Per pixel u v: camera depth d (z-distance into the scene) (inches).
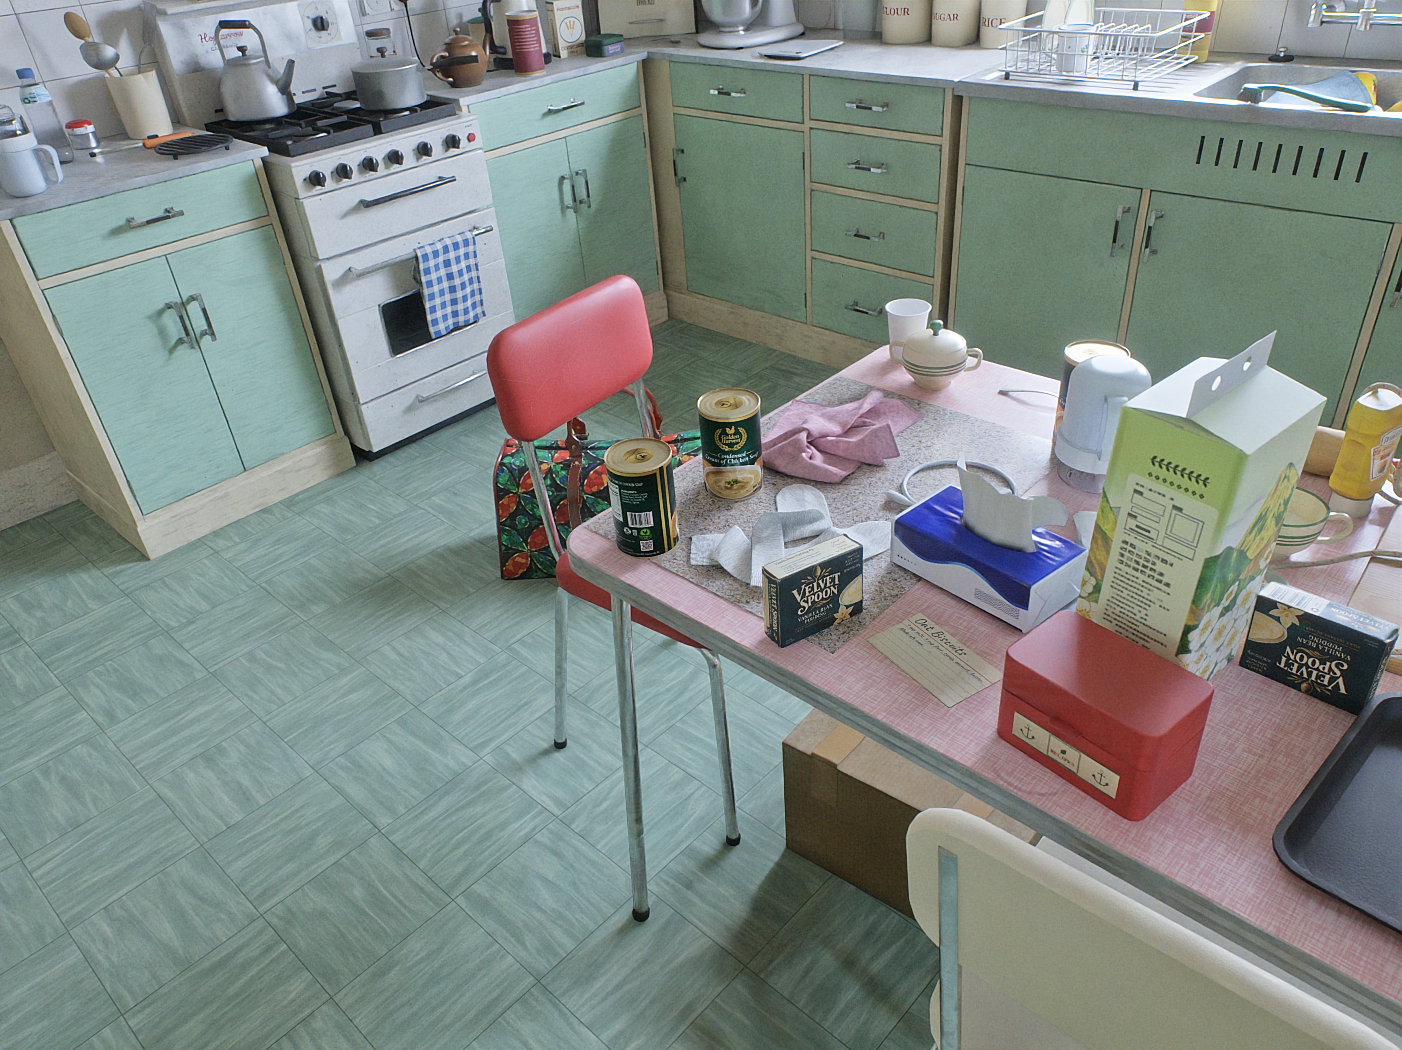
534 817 75.24
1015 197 106.34
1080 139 99.29
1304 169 87.77
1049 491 52.19
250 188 101.82
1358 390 92.48
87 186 92.52
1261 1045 26.68
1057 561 43.07
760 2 124.80
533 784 77.88
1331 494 50.25
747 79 122.74
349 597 99.25
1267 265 92.96
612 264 139.28
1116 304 104.05
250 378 108.27
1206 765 36.93
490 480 115.75
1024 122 102.28
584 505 94.99
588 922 67.67
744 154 128.20
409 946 67.19
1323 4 95.42
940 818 31.17
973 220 110.75
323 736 83.77
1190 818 35.09
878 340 126.62
